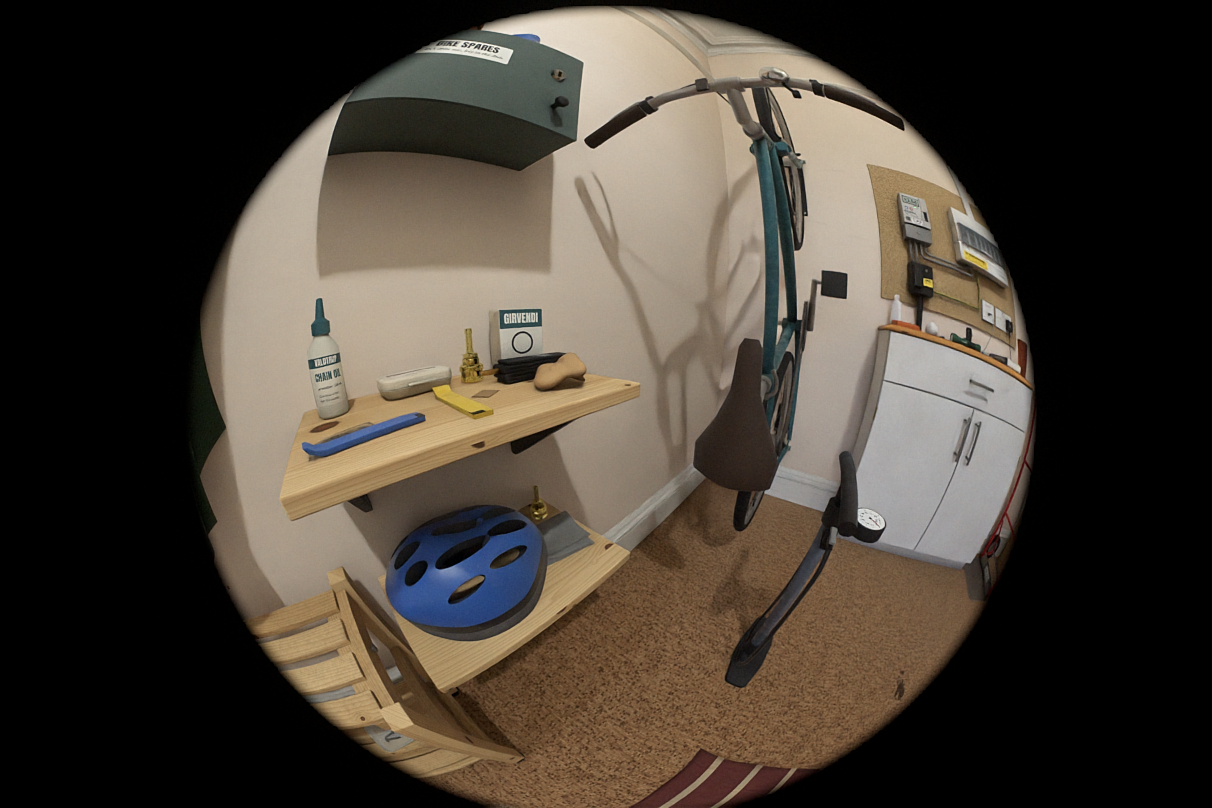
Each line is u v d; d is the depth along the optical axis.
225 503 0.125
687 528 1.127
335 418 0.228
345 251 0.236
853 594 0.674
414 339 0.354
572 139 0.292
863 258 0.793
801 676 0.454
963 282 0.471
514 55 0.149
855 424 1.004
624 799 0.175
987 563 0.344
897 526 0.740
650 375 0.862
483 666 0.256
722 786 0.173
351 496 0.141
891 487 0.753
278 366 0.203
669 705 0.455
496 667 0.538
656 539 1.070
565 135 0.280
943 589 0.474
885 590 0.633
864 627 0.529
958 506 0.532
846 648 0.485
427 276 0.341
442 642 0.273
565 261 0.524
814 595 0.722
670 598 0.800
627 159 0.557
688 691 0.490
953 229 0.384
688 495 1.354
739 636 0.636
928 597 0.492
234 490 0.146
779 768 0.174
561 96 0.223
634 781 0.237
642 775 0.255
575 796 0.182
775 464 0.448
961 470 0.527
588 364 0.648
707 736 0.350
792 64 0.394
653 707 0.453
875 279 0.789
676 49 0.489
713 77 0.709
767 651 0.557
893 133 0.335
